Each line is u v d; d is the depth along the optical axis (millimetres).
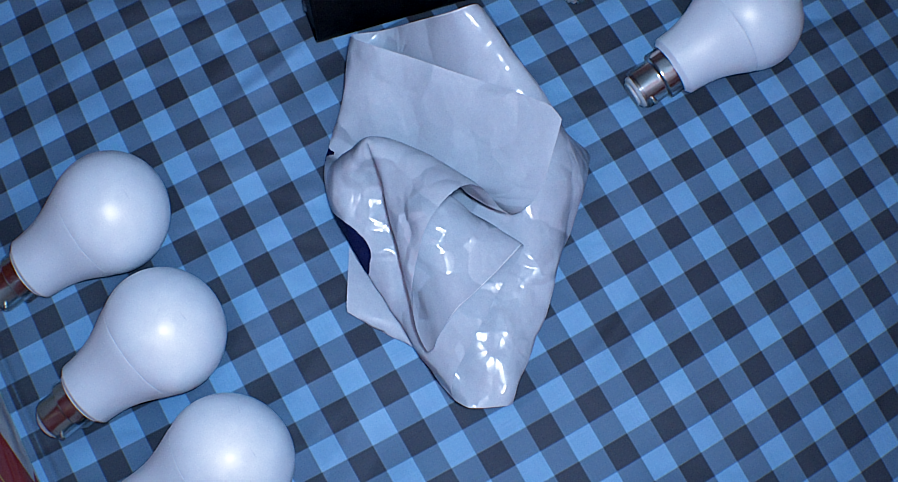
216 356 511
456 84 544
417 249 485
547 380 549
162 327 491
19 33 602
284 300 558
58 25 604
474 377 534
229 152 583
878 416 548
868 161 595
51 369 541
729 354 556
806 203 585
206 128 587
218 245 566
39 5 608
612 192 583
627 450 539
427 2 596
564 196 544
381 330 552
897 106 607
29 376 539
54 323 549
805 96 606
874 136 600
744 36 563
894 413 548
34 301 552
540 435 540
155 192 527
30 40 601
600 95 601
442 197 484
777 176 589
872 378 554
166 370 495
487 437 539
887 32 623
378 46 585
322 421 539
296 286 560
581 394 548
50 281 528
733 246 575
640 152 591
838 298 568
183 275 512
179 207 572
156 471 487
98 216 508
